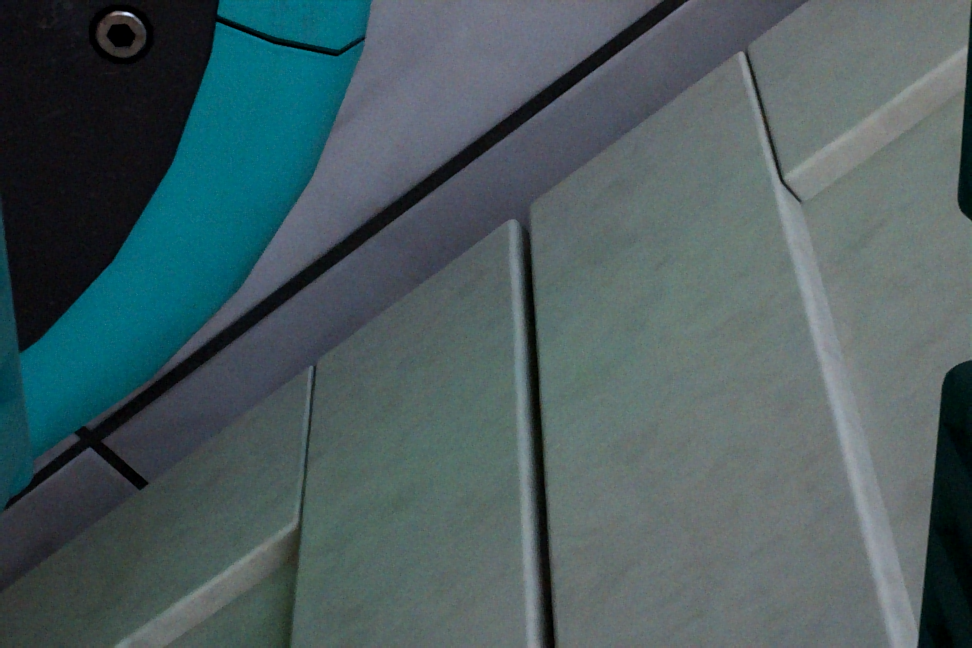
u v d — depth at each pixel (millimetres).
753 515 337
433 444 426
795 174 407
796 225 396
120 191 290
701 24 569
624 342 403
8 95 282
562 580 360
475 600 374
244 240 299
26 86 282
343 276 603
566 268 441
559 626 351
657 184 440
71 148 287
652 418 378
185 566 463
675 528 349
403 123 581
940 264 364
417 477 420
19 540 646
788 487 336
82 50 280
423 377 450
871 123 402
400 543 406
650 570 345
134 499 508
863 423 347
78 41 279
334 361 486
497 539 384
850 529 317
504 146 585
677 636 327
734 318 383
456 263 479
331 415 467
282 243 598
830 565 315
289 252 599
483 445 412
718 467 353
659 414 377
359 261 601
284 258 600
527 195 593
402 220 595
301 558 429
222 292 303
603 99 579
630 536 356
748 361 370
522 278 456
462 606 375
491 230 598
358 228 597
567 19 567
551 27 568
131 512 504
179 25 278
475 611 371
